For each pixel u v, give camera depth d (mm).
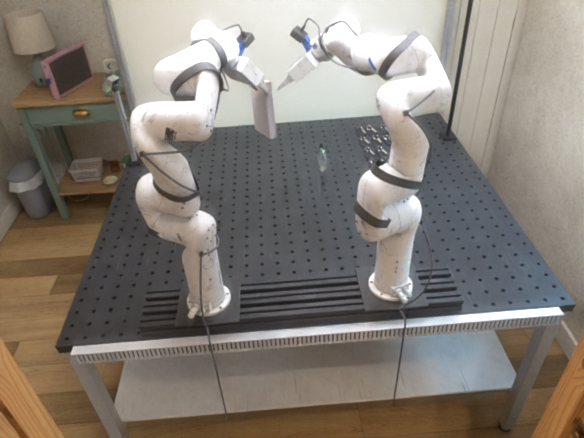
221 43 1221
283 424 1914
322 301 1431
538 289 1448
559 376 2021
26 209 3051
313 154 2142
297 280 1473
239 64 1429
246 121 2389
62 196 3017
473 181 1914
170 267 1606
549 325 1464
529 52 2246
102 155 3243
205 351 1383
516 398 1702
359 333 1374
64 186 3029
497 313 1388
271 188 1946
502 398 1955
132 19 2068
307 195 1895
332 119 2403
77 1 2659
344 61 1366
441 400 1962
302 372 1824
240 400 1745
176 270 1593
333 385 1774
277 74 2254
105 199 3231
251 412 1961
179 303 1412
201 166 2108
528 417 1886
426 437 1844
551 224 2166
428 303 1374
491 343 1885
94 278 1582
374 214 1155
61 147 3128
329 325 1384
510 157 2502
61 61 2584
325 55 1433
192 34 1343
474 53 2345
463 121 2565
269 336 1363
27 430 825
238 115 2367
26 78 2902
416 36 1119
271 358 1881
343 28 1314
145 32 2104
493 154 2696
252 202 1876
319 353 1888
